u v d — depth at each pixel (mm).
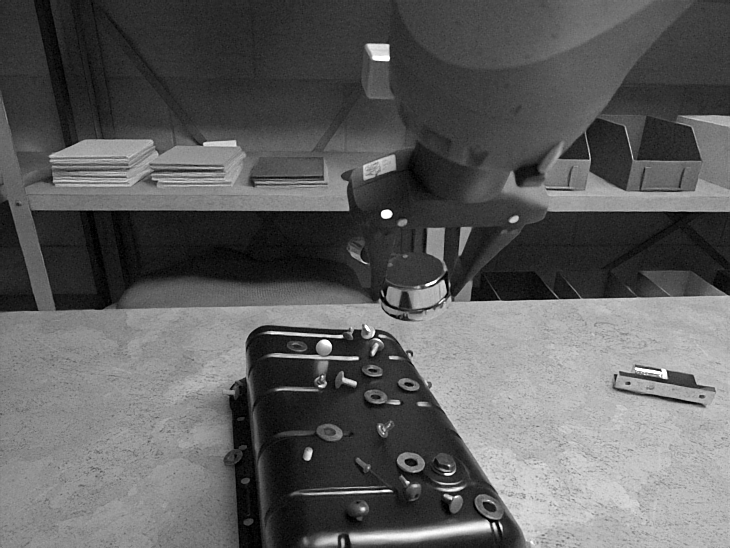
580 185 1059
